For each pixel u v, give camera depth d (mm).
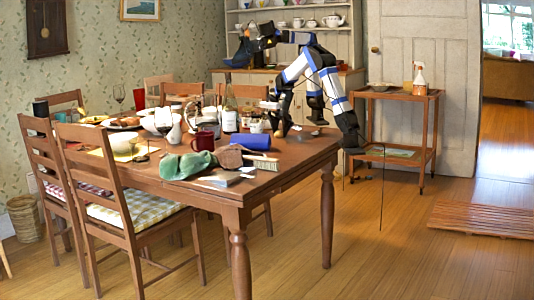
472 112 3111
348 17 3554
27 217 2386
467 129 3164
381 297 1858
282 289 1991
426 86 2848
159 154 1740
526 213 2434
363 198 3031
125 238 1633
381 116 3509
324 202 2035
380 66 3400
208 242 2497
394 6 3220
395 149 3339
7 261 1974
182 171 1440
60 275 2085
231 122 1982
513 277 1819
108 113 3197
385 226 2575
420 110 3337
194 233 1952
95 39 2999
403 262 2142
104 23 3044
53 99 2597
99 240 2519
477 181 3171
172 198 1588
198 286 2037
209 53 4105
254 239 2516
